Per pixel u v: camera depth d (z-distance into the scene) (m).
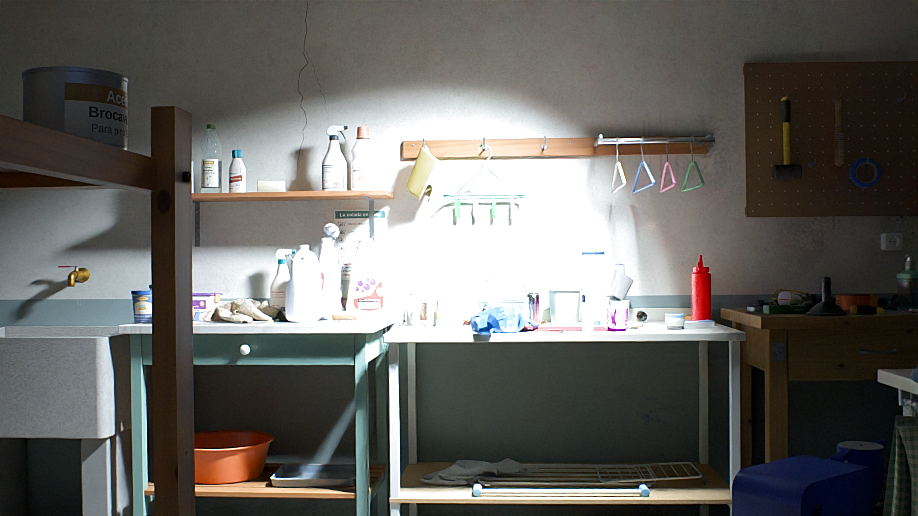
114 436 3.207
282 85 3.646
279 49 3.647
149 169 0.854
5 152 0.609
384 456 3.540
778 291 3.519
